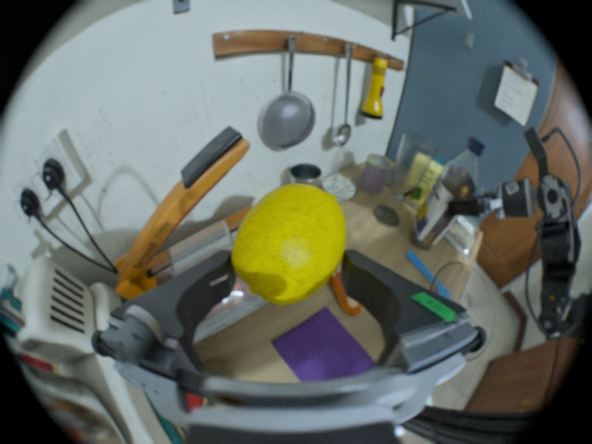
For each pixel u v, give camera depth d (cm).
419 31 24.6
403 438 38.3
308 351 23.7
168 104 18.5
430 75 33.1
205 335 19.1
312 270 9.4
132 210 24.4
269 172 40.2
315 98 33.0
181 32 11.6
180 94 18.7
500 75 13.6
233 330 26.0
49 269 8.0
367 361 22.1
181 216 21.0
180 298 6.7
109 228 22.3
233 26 14.8
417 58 32.4
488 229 94.9
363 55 27.9
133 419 6.7
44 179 6.3
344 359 22.5
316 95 32.5
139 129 17.8
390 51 31.1
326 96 34.0
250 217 10.5
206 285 9.0
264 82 25.0
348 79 28.6
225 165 20.6
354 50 26.1
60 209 12.3
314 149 43.6
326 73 29.5
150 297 6.2
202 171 18.7
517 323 61.0
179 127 22.1
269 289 9.4
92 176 15.6
